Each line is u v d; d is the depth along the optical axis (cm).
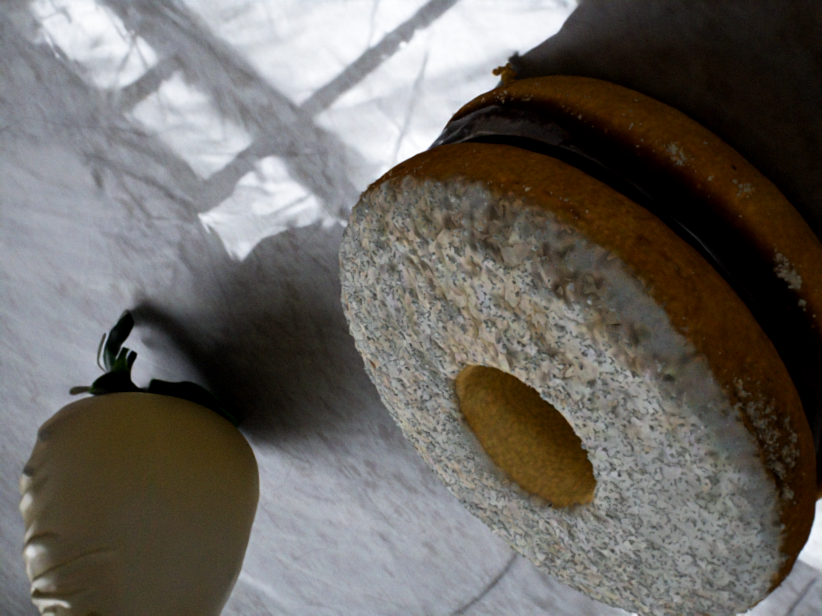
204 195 24.9
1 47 26.4
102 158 26.5
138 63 23.6
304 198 22.8
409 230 16.8
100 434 26.8
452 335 17.1
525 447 18.5
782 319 15.8
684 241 15.5
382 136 20.5
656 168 15.9
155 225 26.7
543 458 18.4
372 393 25.2
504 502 18.6
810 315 15.8
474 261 16.2
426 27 18.5
